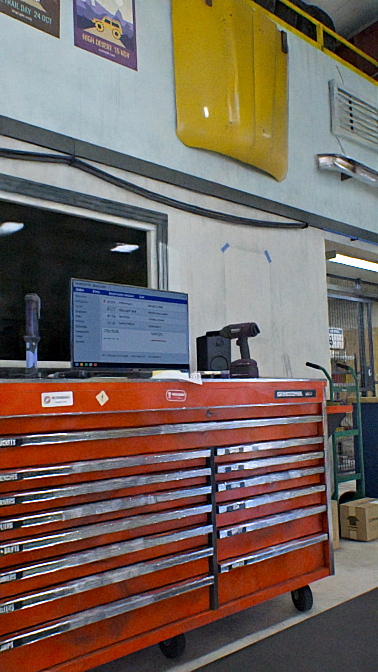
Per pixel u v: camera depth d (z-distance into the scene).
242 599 2.352
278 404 2.580
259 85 4.089
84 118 3.312
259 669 2.126
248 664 2.167
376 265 6.343
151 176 3.583
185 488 2.209
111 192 3.397
